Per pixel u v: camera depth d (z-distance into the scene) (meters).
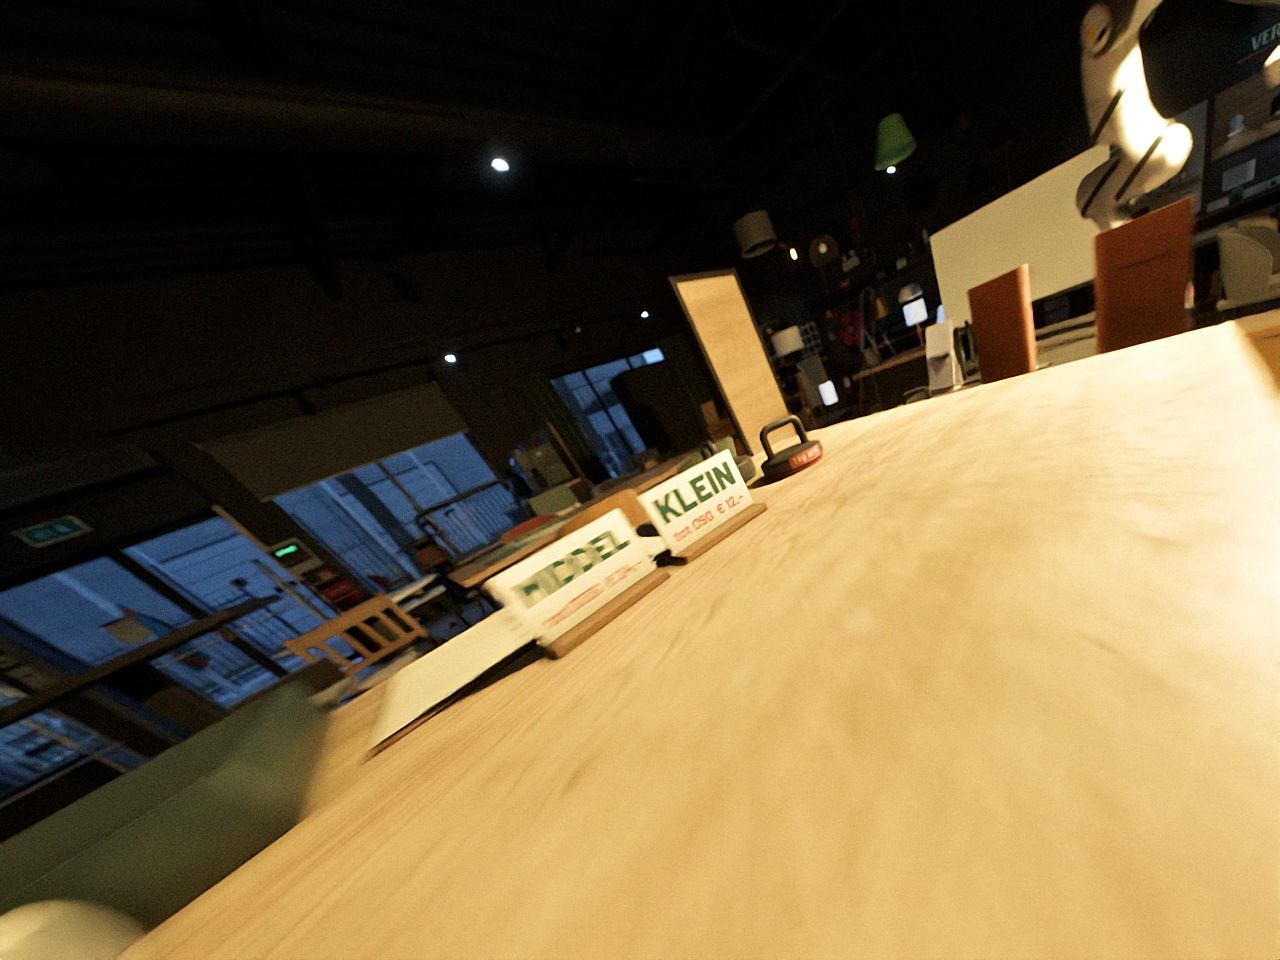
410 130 2.805
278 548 4.546
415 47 3.092
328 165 3.687
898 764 0.114
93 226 3.216
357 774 0.241
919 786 0.106
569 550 0.292
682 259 8.293
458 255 5.622
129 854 0.173
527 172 4.922
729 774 0.134
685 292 2.015
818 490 0.393
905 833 0.097
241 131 2.290
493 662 0.313
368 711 0.344
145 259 3.700
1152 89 3.830
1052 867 0.080
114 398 3.715
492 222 5.525
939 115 4.419
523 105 3.264
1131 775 0.089
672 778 0.141
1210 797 0.080
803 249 6.807
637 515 1.815
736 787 0.128
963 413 0.449
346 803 0.215
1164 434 0.225
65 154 2.696
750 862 0.105
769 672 0.174
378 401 5.138
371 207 4.419
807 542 0.286
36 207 2.902
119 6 2.189
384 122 2.691
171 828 0.182
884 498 0.305
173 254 3.789
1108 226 1.016
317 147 2.571
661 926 0.099
